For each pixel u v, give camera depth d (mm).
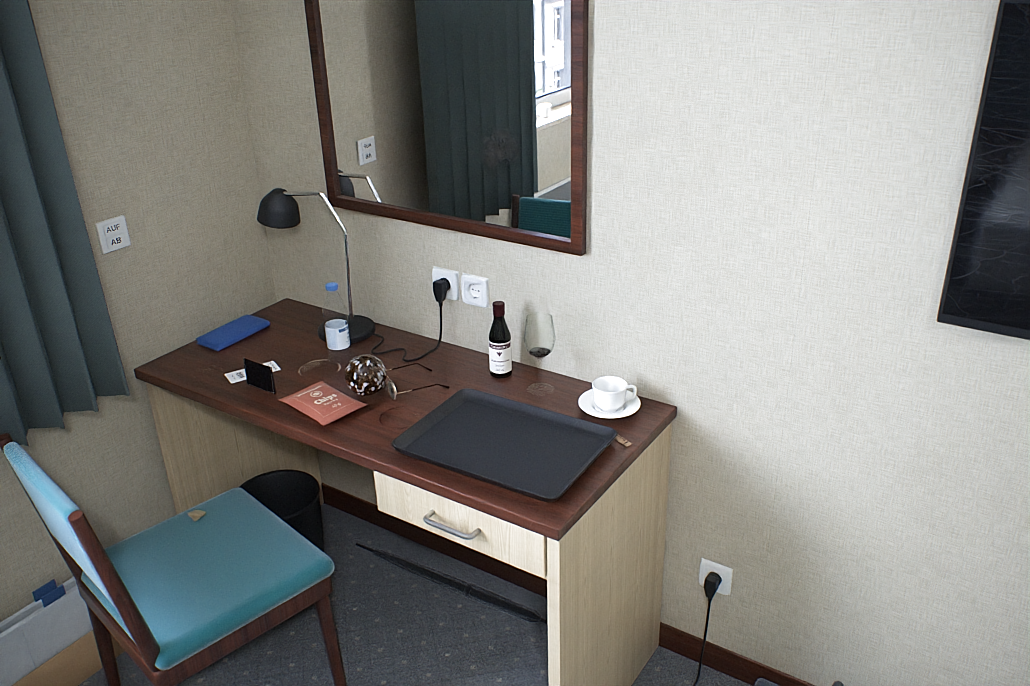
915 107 1602
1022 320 1572
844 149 1697
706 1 1733
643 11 1809
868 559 2008
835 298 1818
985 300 1593
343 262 2581
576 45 1893
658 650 2450
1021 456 1735
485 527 1858
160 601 1987
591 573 1939
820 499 2016
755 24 1699
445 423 2074
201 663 1928
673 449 2188
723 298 1957
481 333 2391
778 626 2219
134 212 2330
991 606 1888
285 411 2153
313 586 2093
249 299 2723
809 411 1947
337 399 2139
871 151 1672
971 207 1548
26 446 2224
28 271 2015
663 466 2172
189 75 2376
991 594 1878
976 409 1748
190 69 2374
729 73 1762
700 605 2334
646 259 2026
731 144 1815
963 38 1521
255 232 2684
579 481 1864
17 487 2229
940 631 1977
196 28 2362
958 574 1902
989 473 1782
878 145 1661
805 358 1905
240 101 2532
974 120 1559
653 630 2396
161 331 2482
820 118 1700
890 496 1919
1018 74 1435
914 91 1593
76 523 1638
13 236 1979
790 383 1947
